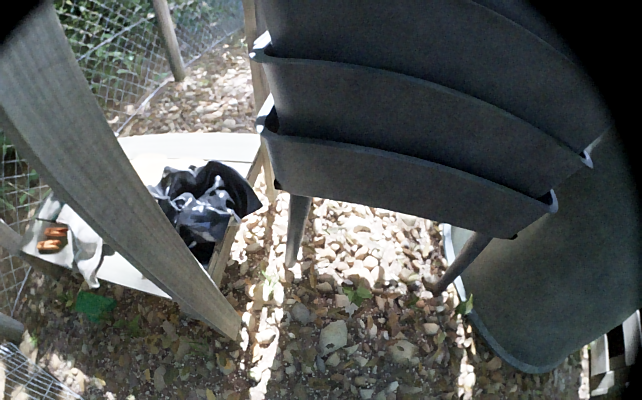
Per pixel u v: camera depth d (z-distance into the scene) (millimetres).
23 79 61
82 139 122
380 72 195
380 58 196
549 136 171
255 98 469
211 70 1352
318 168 346
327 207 797
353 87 229
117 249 199
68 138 110
